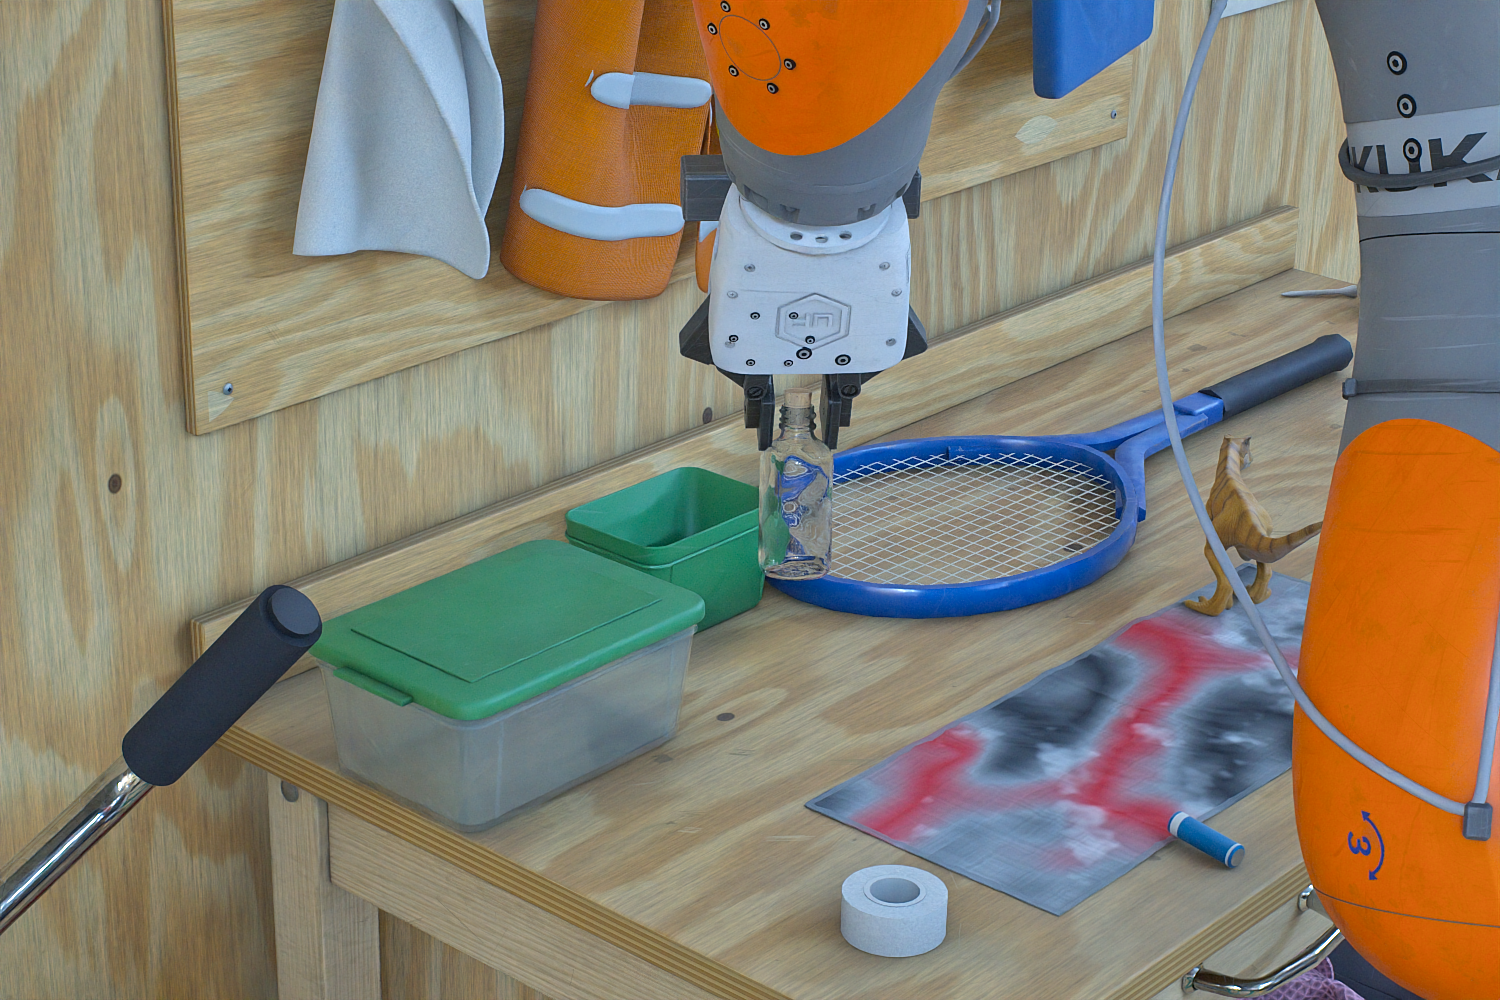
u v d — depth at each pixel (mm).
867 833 1645
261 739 1744
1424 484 944
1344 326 2523
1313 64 2648
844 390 1488
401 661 1629
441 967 2042
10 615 1660
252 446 1769
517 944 1690
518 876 1608
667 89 1864
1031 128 2303
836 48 1235
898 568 2003
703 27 1283
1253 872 1612
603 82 1781
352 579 1838
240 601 1785
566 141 1799
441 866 1719
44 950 1749
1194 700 1812
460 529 1903
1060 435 2197
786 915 1558
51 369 1635
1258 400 2305
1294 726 988
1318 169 2709
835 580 1927
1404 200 960
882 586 1919
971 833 1645
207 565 1767
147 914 1808
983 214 2305
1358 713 946
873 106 1276
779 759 1730
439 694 1591
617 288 1869
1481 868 920
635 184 1872
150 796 1783
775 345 1436
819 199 1330
